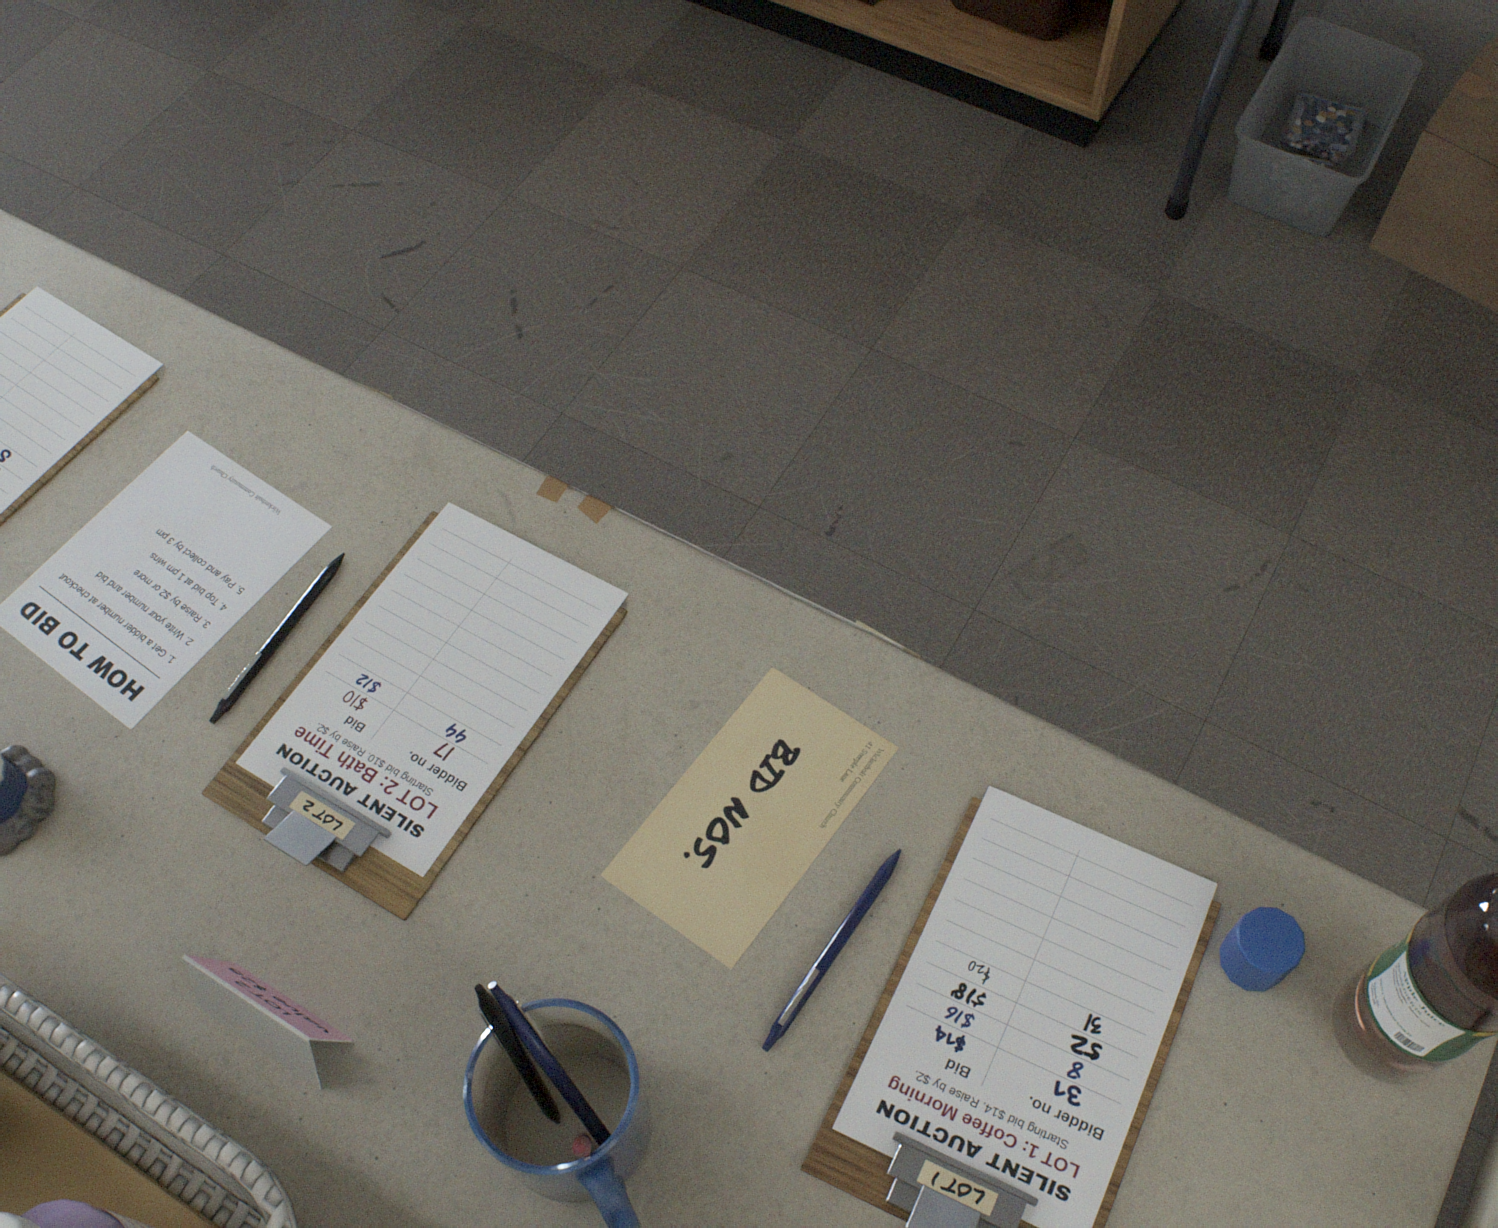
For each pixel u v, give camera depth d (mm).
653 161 2145
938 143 2164
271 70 2260
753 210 2092
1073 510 1827
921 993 770
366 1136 735
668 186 2118
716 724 853
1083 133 2137
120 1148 723
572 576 901
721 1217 716
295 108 2213
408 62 2265
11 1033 747
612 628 882
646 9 2327
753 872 807
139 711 857
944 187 2116
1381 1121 737
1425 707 1687
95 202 2115
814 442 1881
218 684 867
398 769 836
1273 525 1816
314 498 935
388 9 2334
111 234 2081
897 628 1742
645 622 888
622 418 1901
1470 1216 730
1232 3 2341
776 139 2168
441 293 2014
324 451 954
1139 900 795
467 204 2102
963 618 1749
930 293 2011
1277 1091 745
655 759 842
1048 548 1799
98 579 904
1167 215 2083
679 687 866
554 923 793
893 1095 743
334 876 803
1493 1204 716
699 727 852
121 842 816
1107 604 1758
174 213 2100
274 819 815
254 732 847
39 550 916
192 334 1007
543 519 926
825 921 793
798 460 1866
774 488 1845
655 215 2088
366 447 955
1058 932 786
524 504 932
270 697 862
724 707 859
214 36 2306
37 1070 742
